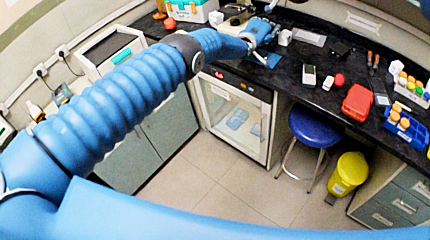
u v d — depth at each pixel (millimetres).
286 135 1487
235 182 1565
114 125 290
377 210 947
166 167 1710
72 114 245
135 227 153
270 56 1014
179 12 1327
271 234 139
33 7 864
